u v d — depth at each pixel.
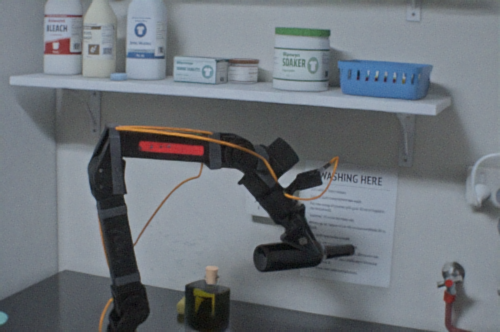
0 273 1.830
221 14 1.788
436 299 1.709
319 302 1.812
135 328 1.474
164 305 1.830
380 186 1.714
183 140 1.453
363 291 1.769
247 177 1.518
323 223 1.776
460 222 1.664
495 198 1.595
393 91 1.488
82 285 1.937
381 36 1.664
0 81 1.764
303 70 1.555
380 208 1.722
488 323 1.674
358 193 1.735
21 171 1.876
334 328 1.725
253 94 1.544
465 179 1.646
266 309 1.830
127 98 1.911
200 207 1.885
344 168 1.738
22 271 1.913
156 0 1.695
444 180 1.663
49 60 1.804
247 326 1.723
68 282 1.953
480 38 1.588
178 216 1.910
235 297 1.889
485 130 1.614
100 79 1.712
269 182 1.519
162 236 1.936
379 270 1.745
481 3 1.575
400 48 1.653
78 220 2.021
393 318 1.753
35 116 1.908
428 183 1.677
